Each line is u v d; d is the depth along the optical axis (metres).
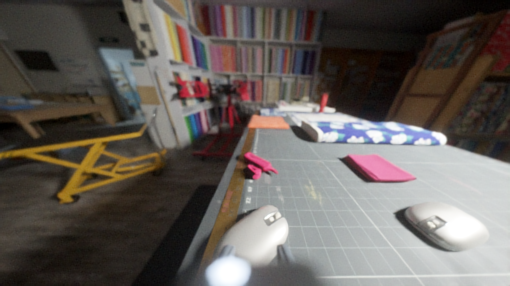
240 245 0.129
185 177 1.398
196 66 2.166
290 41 2.491
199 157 1.809
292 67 2.719
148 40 1.346
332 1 2.085
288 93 2.954
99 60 2.849
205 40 2.453
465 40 1.031
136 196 1.134
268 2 2.172
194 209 1.027
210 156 1.846
